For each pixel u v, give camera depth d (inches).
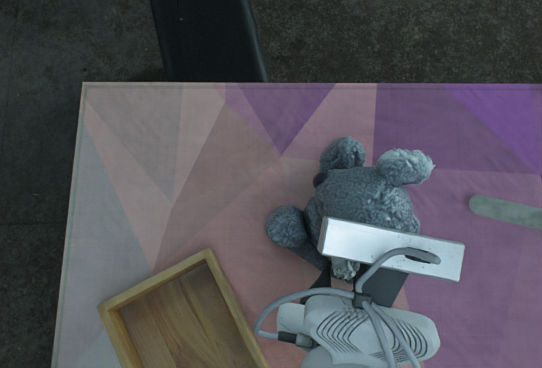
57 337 22.71
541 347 22.25
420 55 64.52
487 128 24.79
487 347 22.28
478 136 24.70
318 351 12.76
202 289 22.71
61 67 64.99
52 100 63.88
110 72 64.69
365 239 11.20
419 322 11.63
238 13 44.38
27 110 63.60
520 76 63.56
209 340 22.15
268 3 66.76
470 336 22.41
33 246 59.33
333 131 24.90
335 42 65.18
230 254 23.49
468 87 25.35
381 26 65.64
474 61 64.18
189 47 43.64
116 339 20.70
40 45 65.82
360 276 11.94
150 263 23.46
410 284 23.01
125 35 65.97
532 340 22.32
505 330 22.45
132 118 25.25
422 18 65.82
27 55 65.50
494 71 63.79
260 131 24.96
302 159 24.57
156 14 44.89
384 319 11.37
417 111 25.08
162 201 24.17
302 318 14.49
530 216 23.08
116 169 24.61
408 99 25.24
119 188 24.37
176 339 22.19
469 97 25.21
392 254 10.59
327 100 25.31
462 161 24.40
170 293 22.70
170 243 23.67
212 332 22.24
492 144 24.59
